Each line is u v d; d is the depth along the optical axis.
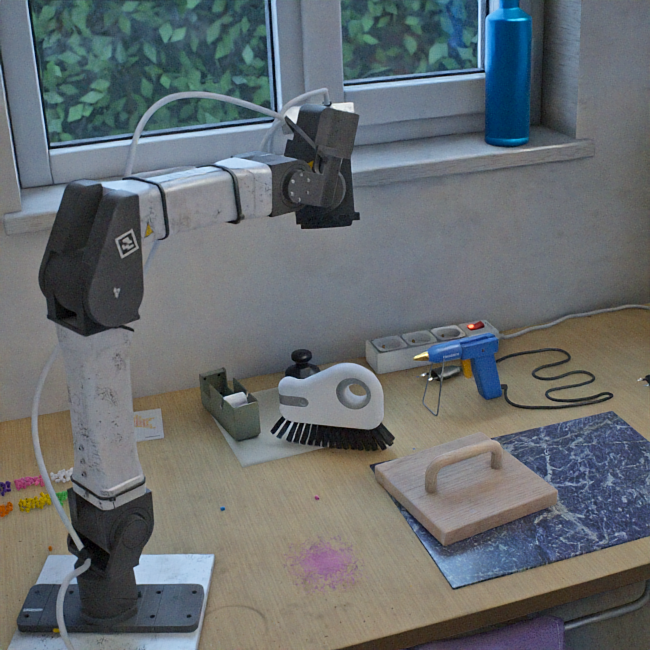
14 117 1.450
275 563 1.146
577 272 1.734
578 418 1.415
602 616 1.161
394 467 1.279
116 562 0.995
